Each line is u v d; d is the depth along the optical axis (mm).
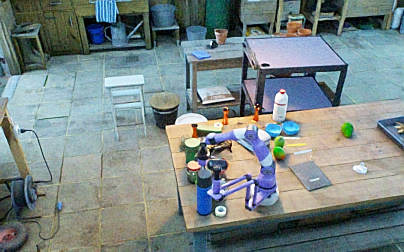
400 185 2109
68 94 4436
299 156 2307
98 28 5441
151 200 3088
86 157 3520
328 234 2523
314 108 2984
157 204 3053
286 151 2346
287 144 2402
